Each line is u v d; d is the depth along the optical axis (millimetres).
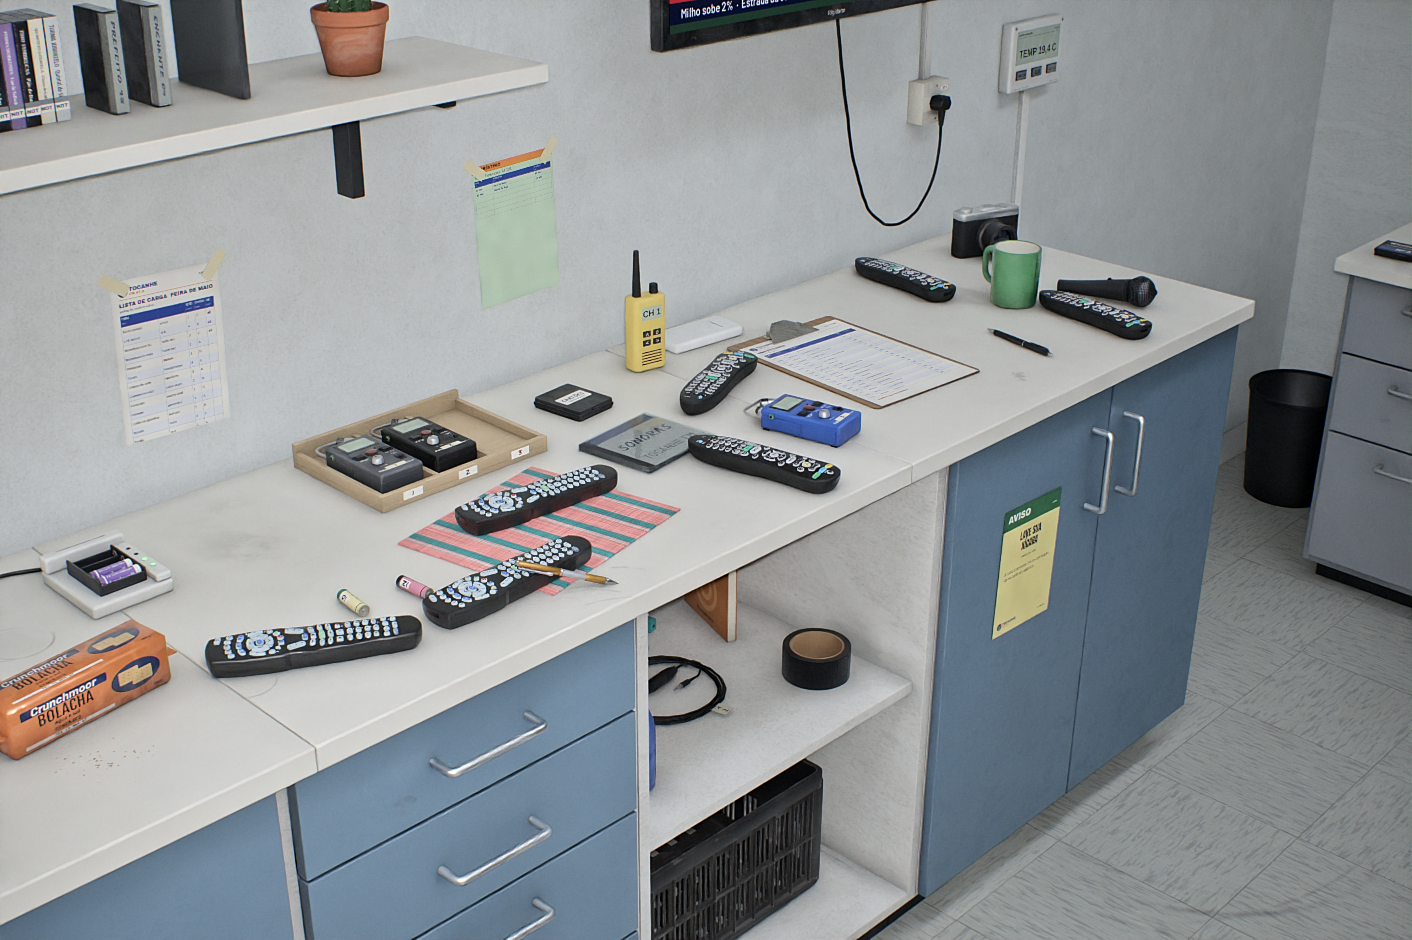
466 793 1872
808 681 2530
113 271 2038
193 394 2168
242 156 2117
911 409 2439
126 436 2116
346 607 1915
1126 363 2613
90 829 1542
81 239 1996
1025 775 2836
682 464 2266
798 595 2677
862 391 2489
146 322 2089
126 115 1820
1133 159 3669
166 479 2178
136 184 2025
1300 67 4111
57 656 1703
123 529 2086
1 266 1934
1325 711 3380
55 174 1655
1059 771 2924
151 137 1732
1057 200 3498
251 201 2146
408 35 2240
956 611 2511
